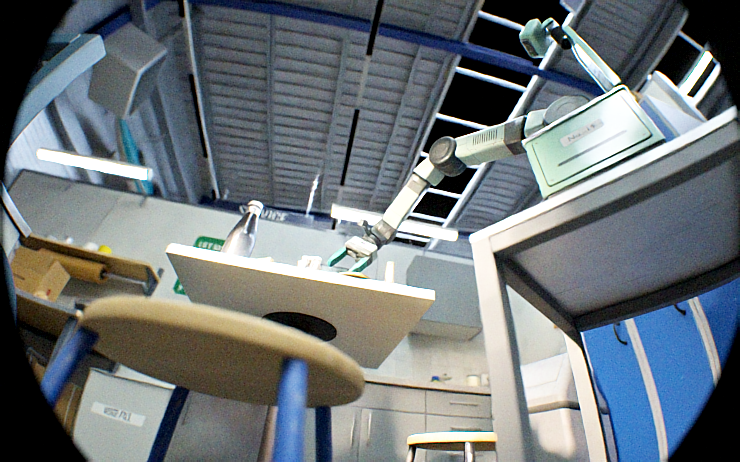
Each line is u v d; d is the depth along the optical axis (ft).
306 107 21.513
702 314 3.151
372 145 23.923
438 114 21.867
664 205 1.361
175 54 18.150
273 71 19.313
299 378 0.825
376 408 6.109
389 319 2.728
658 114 4.232
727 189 1.242
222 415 5.321
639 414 3.619
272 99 20.795
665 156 1.161
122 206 9.554
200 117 15.291
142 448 4.771
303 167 25.445
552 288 1.969
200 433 5.057
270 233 10.233
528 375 4.471
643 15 16.130
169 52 17.502
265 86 20.230
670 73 17.800
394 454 5.659
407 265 10.655
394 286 2.404
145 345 0.937
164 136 17.787
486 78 19.515
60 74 2.600
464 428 6.068
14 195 8.668
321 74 19.753
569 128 1.890
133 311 0.775
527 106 21.676
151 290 8.051
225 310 2.844
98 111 13.047
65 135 11.036
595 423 1.810
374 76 19.812
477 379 7.055
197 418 5.187
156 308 0.778
